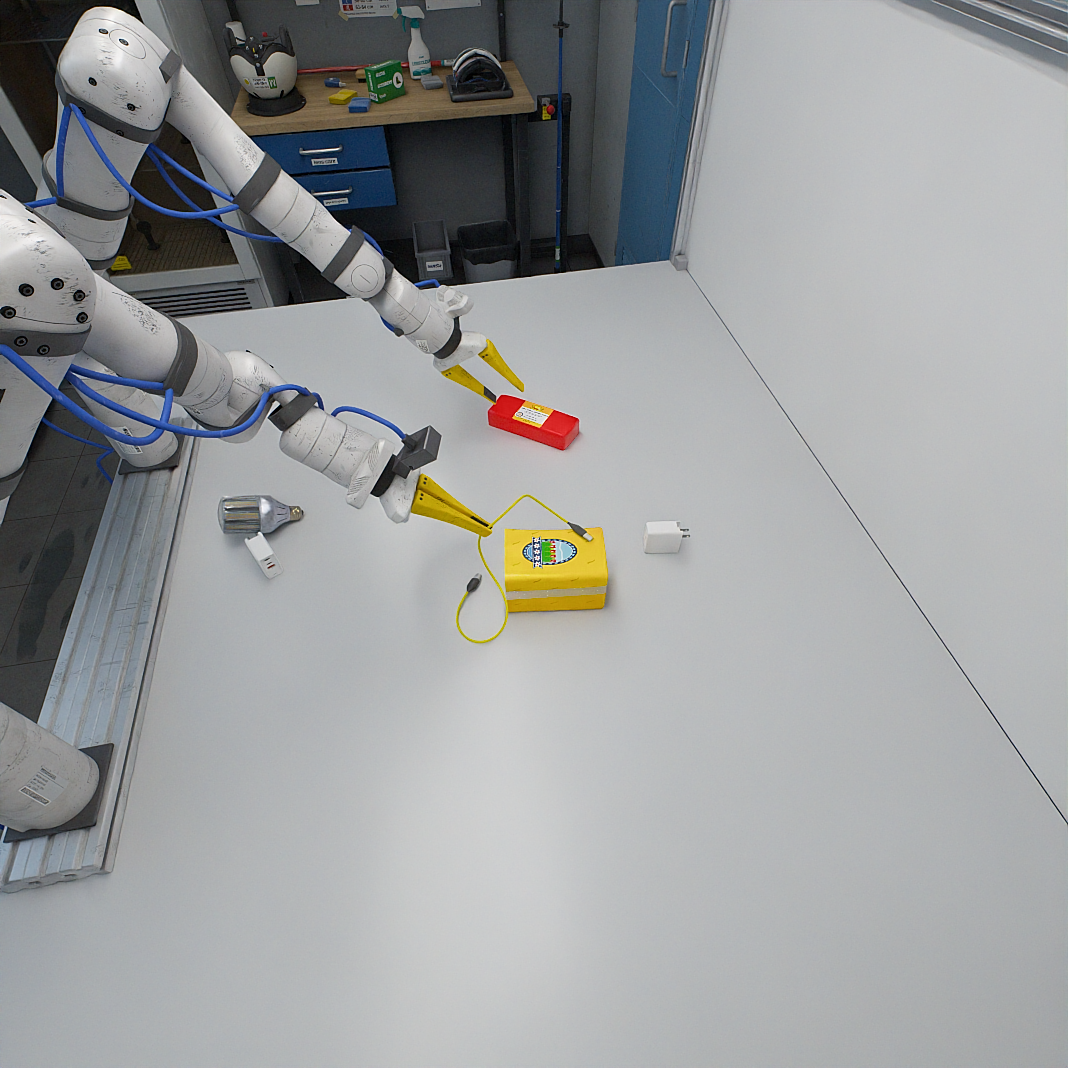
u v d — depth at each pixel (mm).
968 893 732
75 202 729
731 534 1074
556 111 2410
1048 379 709
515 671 921
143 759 850
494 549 1064
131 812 807
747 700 886
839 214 1011
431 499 839
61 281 399
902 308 909
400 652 944
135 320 535
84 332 442
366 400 1319
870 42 889
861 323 1001
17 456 467
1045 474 731
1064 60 638
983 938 704
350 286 868
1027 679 801
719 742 849
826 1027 658
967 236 783
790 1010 667
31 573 2023
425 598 1004
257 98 2177
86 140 670
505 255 2695
